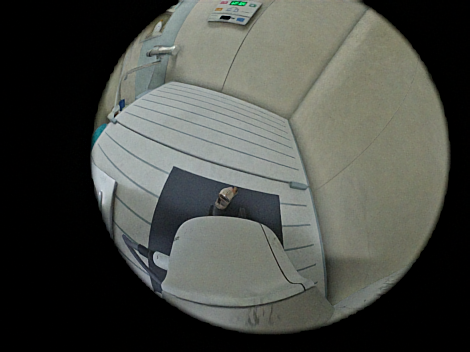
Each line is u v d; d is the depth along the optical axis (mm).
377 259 62
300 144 428
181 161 167
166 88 277
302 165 345
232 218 59
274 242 53
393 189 102
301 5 129
